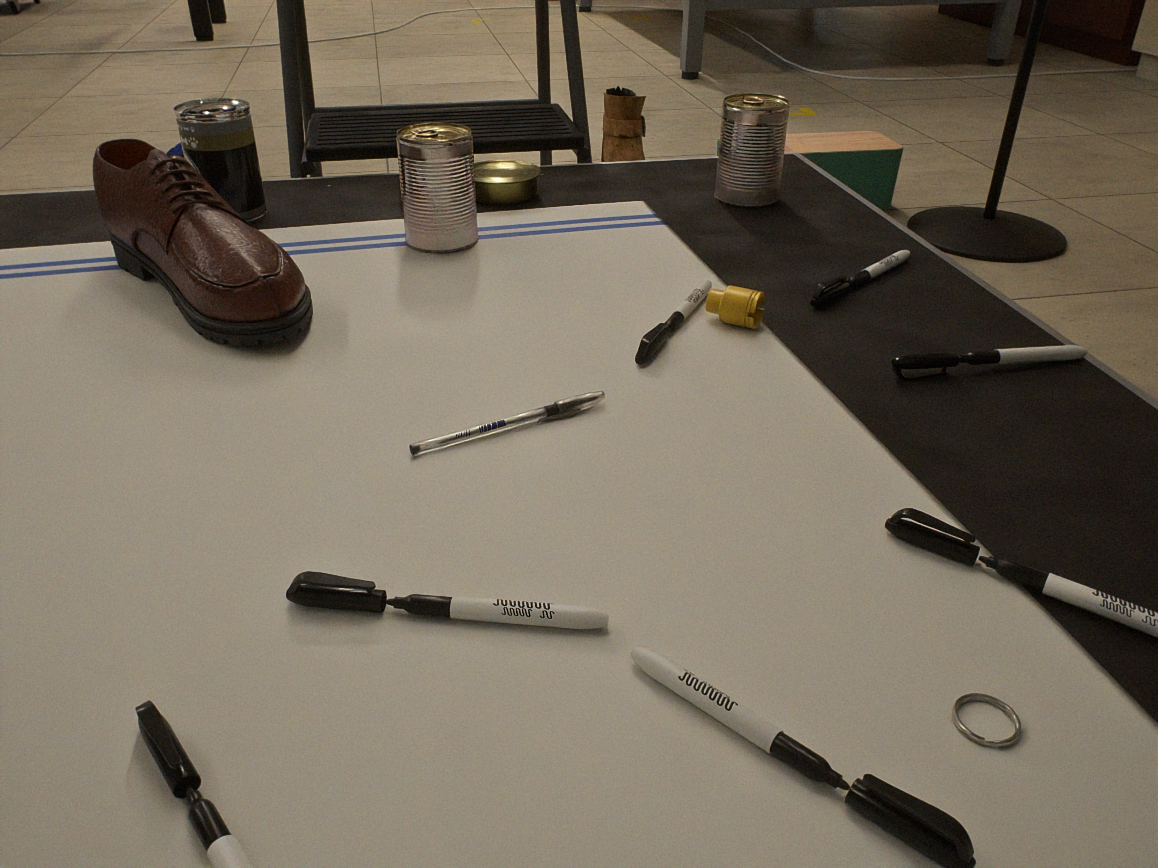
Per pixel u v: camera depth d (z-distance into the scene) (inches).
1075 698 17.68
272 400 27.03
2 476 23.69
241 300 28.81
